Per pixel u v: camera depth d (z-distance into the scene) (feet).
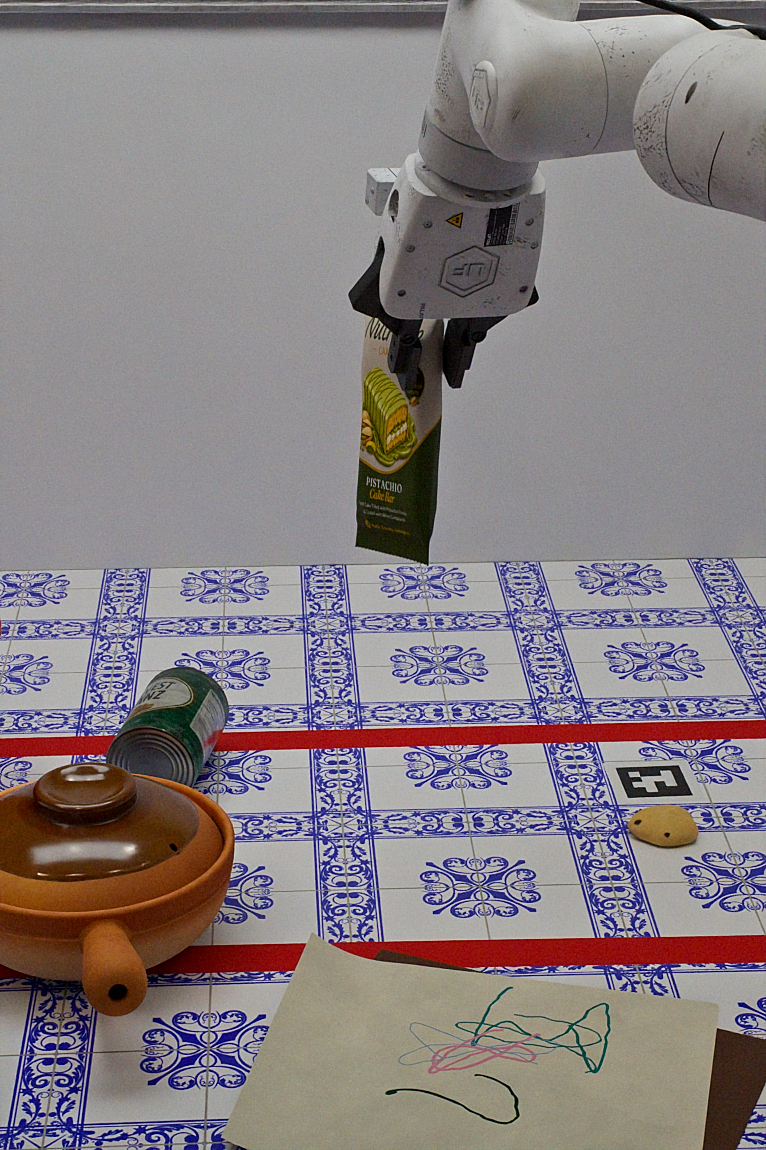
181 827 4.866
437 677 6.301
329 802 5.602
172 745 5.488
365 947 4.966
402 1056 4.572
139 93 6.494
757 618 6.702
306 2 6.370
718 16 6.497
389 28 6.460
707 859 5.341
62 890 4.680
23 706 6.121
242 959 4.920
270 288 6.737
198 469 6.947
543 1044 4.615
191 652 6.459
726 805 5.595
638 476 7.033
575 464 7.006
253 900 5.156
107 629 6.614
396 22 6.455
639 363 6.889
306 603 6.801
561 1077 4.507
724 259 6.777
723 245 6.760
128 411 6.863
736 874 5.275
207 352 6.804
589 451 6.992
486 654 6.450
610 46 4.003
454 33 4.185
